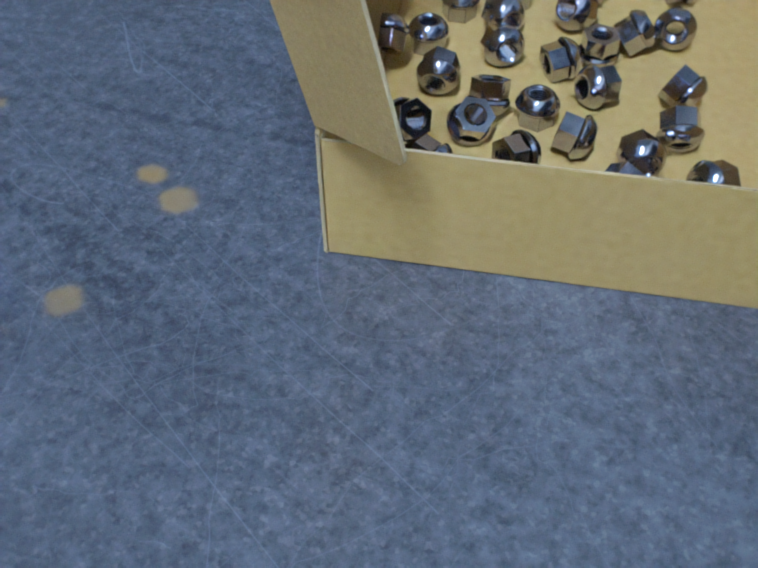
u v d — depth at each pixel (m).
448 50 0.486
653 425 0.361
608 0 0.559
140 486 0.342
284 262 0.417
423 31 0.507
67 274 0.412
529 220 0.381
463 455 0.351
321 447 0.353
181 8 0.554
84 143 0.471
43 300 0.402
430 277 0.412
